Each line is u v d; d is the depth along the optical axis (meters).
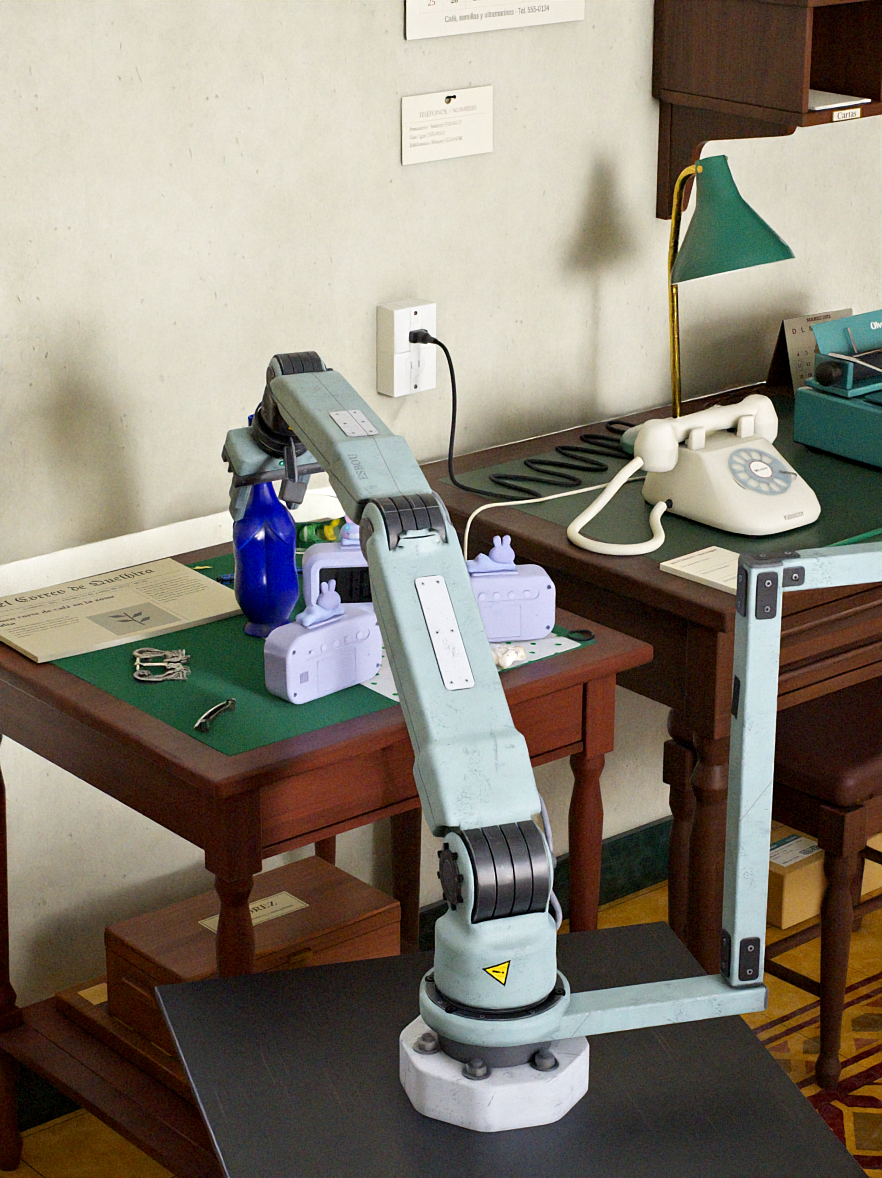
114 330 3.175
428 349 3.453
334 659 2.846
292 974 2.682
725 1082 2.486
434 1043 2.447
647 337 3.758
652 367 3.781
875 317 3.610
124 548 3.269
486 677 2.457
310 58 3.255
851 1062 3.560
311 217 3.320
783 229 3.881
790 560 2.343
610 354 3.720
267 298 3.309
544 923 2.402
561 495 3.381
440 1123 2.416
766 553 2.355
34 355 3.112
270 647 2.816
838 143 3.908
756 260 3.355
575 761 3.047
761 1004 2.477
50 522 3.188
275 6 3.202
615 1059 2.525
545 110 3.523
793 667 3.147
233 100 3.198
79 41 3.040
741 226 3.377
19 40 2.990
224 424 3.317
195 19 3.133
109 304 3.161
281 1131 2.402
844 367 3.493
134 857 3.407
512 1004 2.396
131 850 3.401
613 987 2.659
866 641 3.223
